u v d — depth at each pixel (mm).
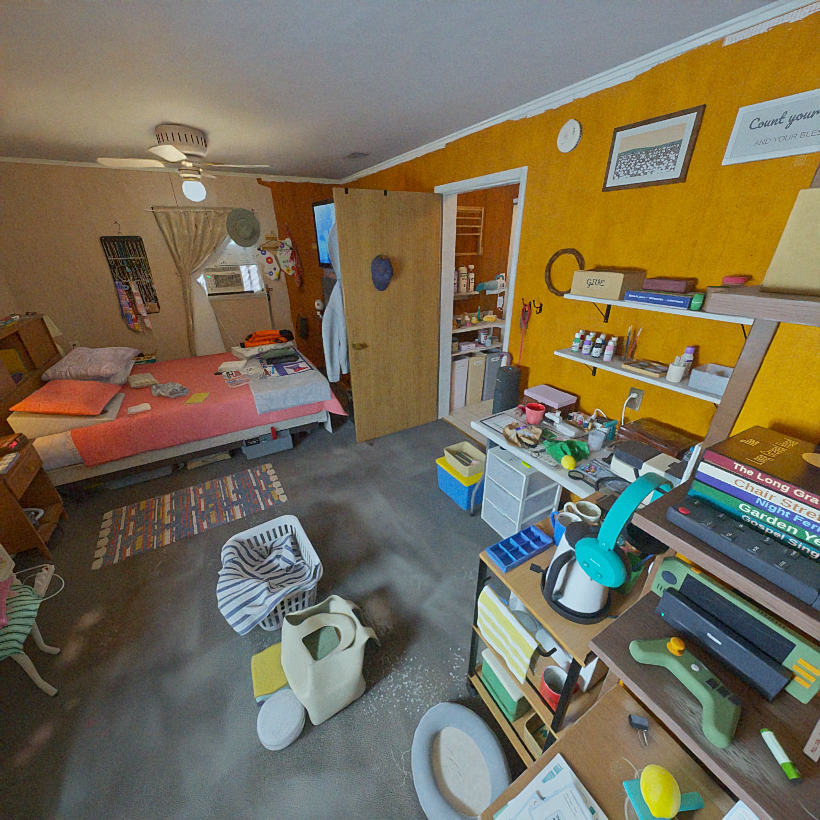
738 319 1226
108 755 1300
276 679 1473
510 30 1255
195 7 1109
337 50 1372
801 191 303
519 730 1257
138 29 1219
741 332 1395
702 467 448
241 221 3757
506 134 2122
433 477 2794
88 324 3622
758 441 463
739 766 446
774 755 451
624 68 1518
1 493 1873
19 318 2952
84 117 2060
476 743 1268
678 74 1379
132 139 2509
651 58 1430
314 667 1343
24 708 1435
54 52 1358
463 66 1513
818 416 471
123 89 1693
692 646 578
